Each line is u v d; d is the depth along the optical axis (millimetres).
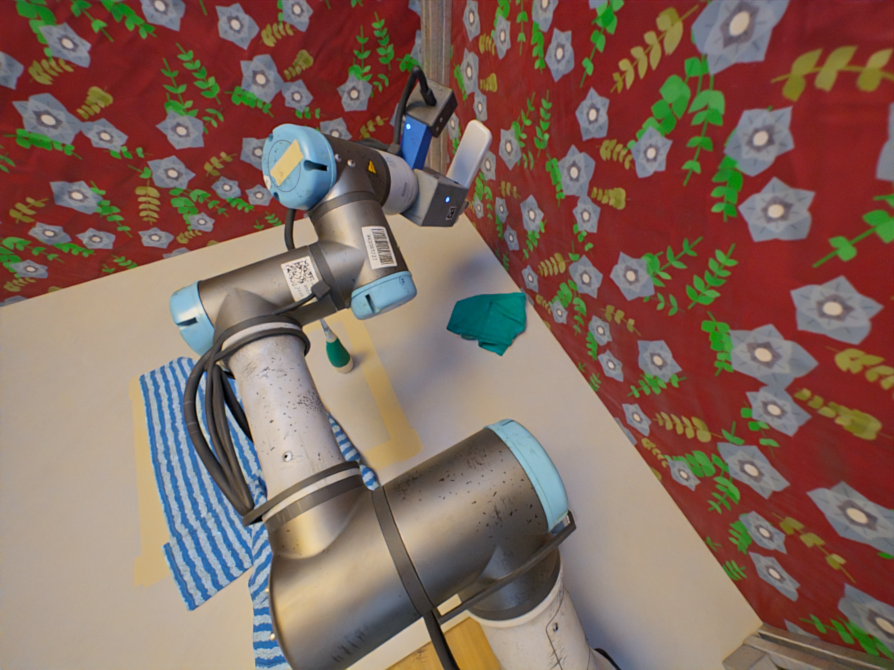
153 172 579
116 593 434
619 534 480
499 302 637
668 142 322
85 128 499
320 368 594
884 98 201
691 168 312
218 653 408
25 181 516
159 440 524
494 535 191
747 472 375
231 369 247
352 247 278
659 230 364
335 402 565
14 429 531
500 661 222
